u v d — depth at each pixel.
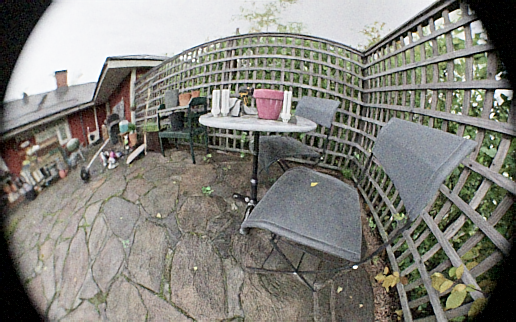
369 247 0.643
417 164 0.132
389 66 0.461
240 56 1.313
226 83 1.542
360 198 1.221
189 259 0.601
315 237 0.334
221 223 0.919
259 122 0.464
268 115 0.526
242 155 1.897
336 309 0.297
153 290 0.299
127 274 0.279
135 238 0.555
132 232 0.584
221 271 0.580
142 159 1.689
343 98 1.267
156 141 1.856
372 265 0.488
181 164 1.637
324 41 0.925
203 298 0.388
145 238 0.603
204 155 1.923
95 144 2.655
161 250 0.582
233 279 0.545
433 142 0.082
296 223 0.382
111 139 2.347
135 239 0.547
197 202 1.077
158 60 2.097
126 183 1.067
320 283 0.498
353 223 0.368
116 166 1.341
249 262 0.663
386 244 0.160
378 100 0.838
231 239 0.808
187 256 0.616
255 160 0.815
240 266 0.633
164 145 2.004
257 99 0.508
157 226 0.744
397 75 0.407
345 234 0.330
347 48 0.860
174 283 0.411
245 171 1.602
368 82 1.021
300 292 0.464
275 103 0.493
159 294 0.296
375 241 0.674
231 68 1.441
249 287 0.507
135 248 0.485
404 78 0.337
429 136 0.097
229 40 1.218
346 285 0.428
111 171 1.203
